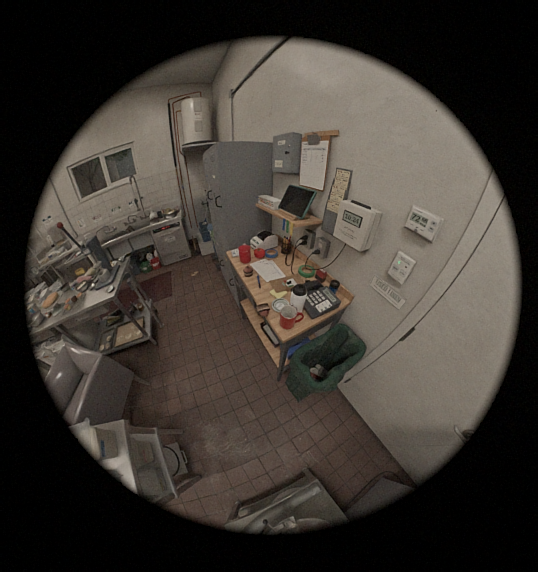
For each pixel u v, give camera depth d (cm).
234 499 53.5
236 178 101.3
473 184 19.3
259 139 106.5
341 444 87.9
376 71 20.9
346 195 64.9
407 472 52.2
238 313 196.8
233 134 143.9
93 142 99.8
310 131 63.9
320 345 86.3
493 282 21.5
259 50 46.2
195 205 283.1
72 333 85.7
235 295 189.5
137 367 128.0
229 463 76.9
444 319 40.3
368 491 49.4
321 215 87.0
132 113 109.3
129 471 24.6
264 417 110.0
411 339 56.3
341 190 65.4
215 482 62.6
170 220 224.7
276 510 35.8
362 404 99.4
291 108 63.9
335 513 32.8
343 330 91.5
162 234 230.7
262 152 96.0
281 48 36.5
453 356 36.8
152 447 51.6
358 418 103.4
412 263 47.7
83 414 38.9
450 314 37.8
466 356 31.4
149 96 104.4
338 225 67.3
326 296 84.1
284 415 111.6
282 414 112.3
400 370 64.0
